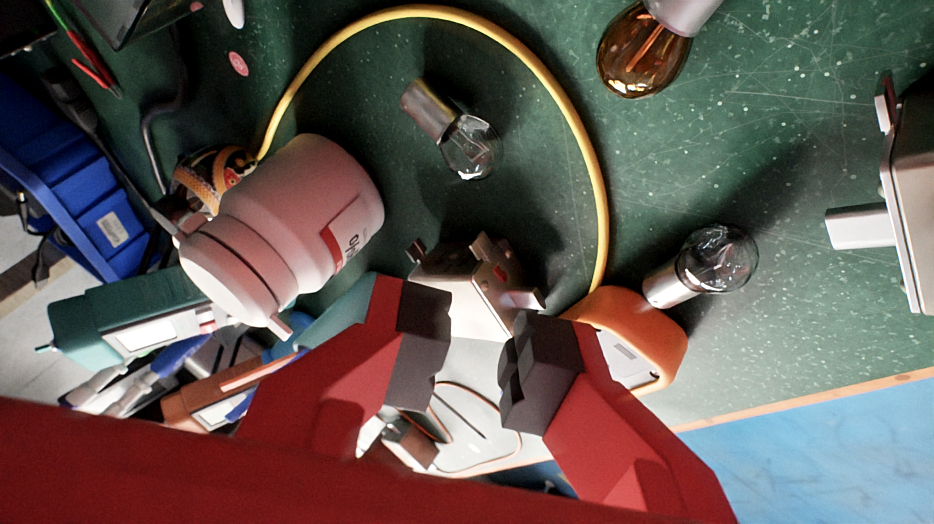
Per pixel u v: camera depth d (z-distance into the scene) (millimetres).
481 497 51
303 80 237
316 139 257
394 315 83
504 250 238
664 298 182
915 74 112
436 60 187
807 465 1361
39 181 472
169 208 281
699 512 66
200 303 361
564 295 244
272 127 282
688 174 161
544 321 95
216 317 398
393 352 81
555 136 180
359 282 341
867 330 164
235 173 295
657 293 183
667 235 183
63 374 1192
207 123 334
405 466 705
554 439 92
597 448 83
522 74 170
